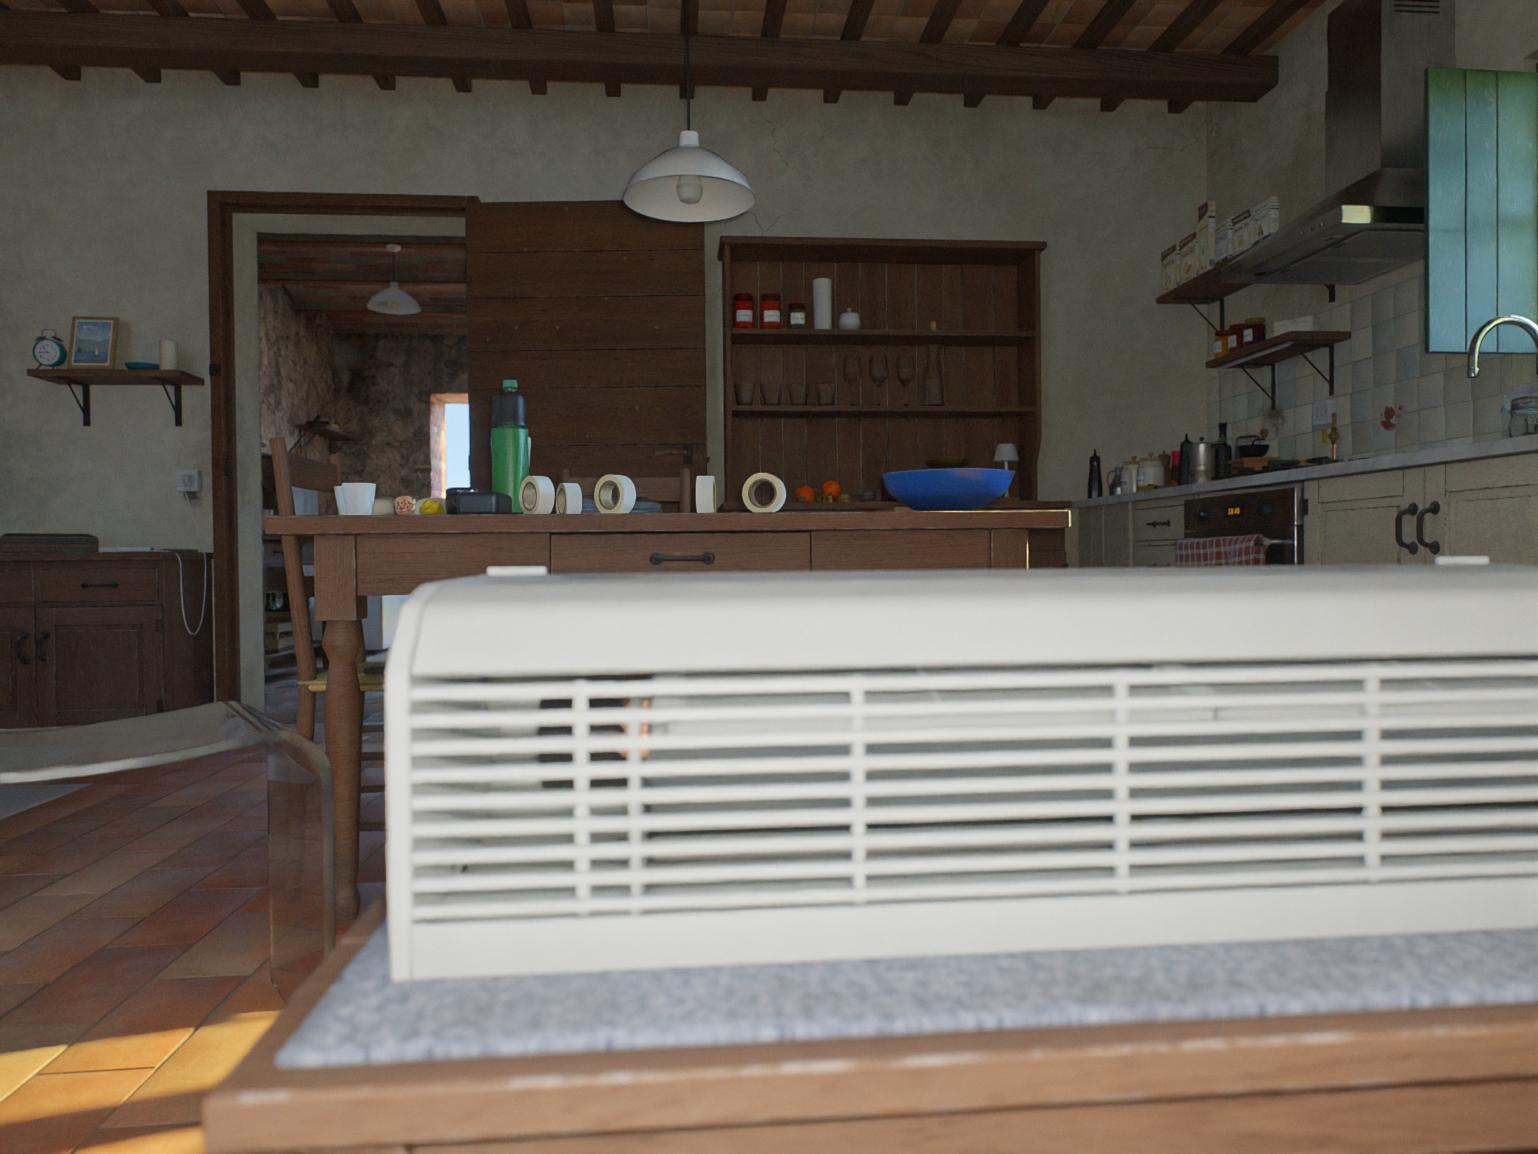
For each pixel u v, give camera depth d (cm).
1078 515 427.3
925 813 55.1
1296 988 50.3
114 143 390.9
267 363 681.2
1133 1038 46.4
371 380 818.1
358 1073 44.0
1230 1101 50.4
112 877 216.9
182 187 393.4
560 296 388.6
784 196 414.3
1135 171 427.6
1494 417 281.0
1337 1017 48.3
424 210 397.9
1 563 353.5
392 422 819.7
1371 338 329.9
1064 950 55.6
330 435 774.2
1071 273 425.7
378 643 731.5
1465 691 57.9
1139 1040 46.2
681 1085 43.8
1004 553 197.7
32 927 187.6
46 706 353.3
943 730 55.2
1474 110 263.6
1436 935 57.1
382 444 819.3
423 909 52.7
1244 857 56.7
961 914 55.1
